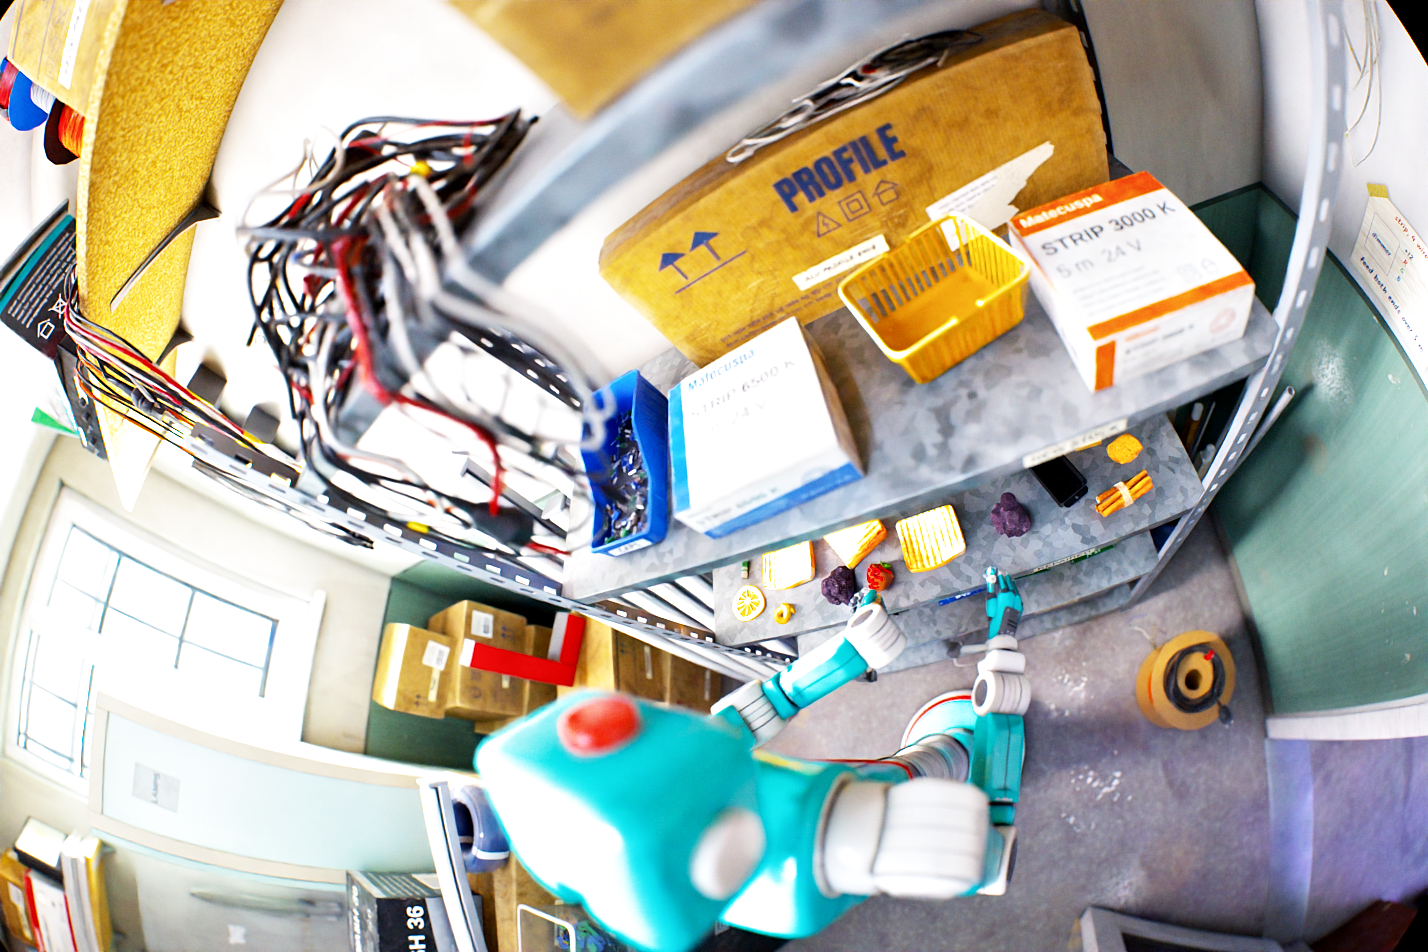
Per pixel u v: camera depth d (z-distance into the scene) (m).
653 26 0.156
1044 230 0.369
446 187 0.257
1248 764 0.653
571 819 0.187
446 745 1.657
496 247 0.213
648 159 0.182
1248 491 0.764
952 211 0.460
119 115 0.127
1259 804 0.560
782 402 0.491
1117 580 0.838
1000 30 0.298
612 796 0.192
